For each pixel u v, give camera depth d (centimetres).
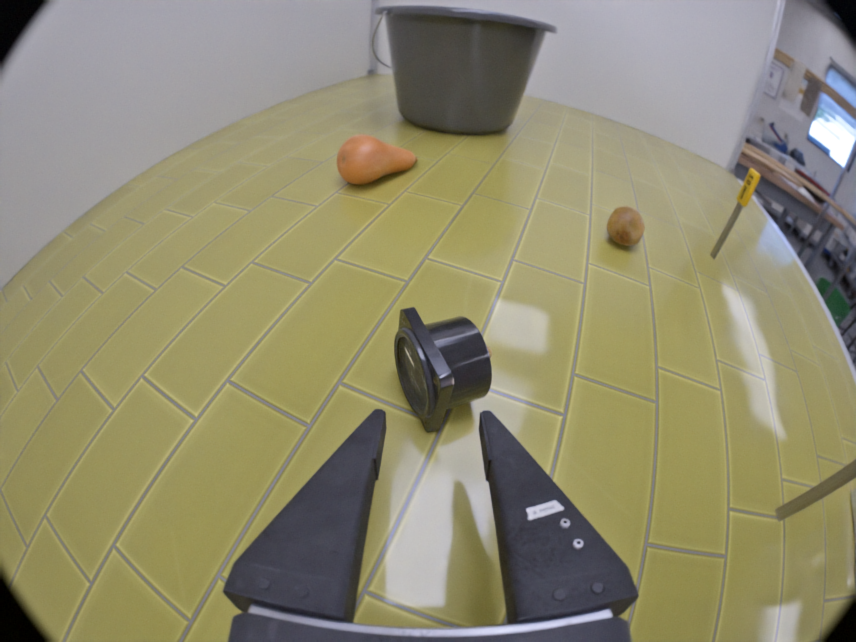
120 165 45.4
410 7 42.0
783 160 234.2
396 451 22.0
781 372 28.3
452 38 45.7
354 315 29.7
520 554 9.9
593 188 51.8
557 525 10.9
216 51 53.0
